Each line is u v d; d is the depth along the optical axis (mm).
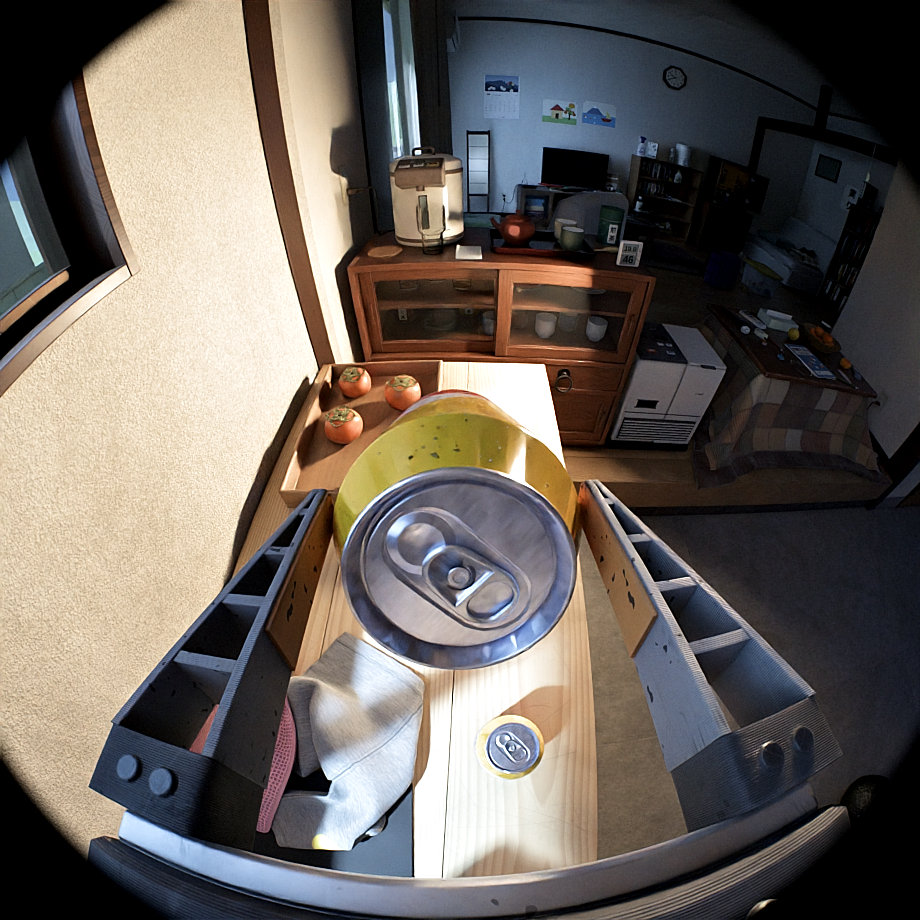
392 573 79
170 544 396
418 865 273
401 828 303
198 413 454
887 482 1203
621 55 2213
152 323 345
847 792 530
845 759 671
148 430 358
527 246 968
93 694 230
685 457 1384
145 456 355
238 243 489
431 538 78
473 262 886
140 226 287
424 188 843
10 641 151
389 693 406
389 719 377
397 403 719
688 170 3061
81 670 224
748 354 1276
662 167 3004
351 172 925
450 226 948
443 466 73
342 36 612
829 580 1204
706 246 3442
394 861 274
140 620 326
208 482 482
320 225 786
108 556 291
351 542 73
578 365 1110
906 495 1309
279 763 328
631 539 75
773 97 2025
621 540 75
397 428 88
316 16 459
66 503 239
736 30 1127
